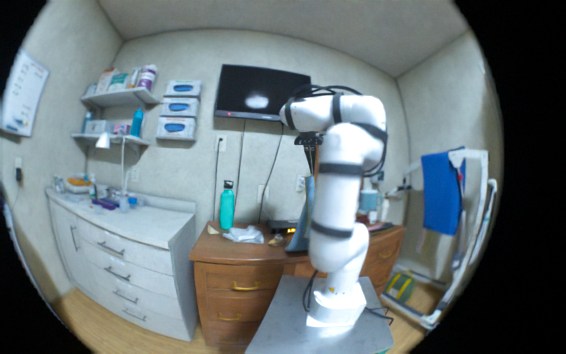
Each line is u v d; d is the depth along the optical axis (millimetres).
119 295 368
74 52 465
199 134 1008
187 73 1051
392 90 1273
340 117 319
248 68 979
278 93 976
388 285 686
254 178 1008
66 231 402
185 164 977
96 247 431
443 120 685
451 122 577
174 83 955
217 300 460
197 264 478
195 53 1078
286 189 1019
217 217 956
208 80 1058
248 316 464
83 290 323
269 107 957
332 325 184
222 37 1120
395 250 566
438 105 726
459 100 416
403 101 1250
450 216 391
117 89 791
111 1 480
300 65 1150
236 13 968
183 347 358
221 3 853
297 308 285
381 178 1024
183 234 663
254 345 156
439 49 465
